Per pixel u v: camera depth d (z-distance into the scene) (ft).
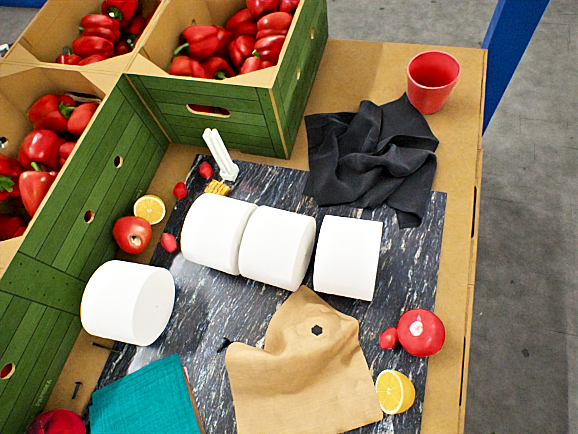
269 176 2.744
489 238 4.311
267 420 2.047
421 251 2.350
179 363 2.241
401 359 2.097
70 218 2.190
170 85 2.373
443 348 2.101
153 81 2.381
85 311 2.048
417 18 6.024
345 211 2.540
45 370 2.206
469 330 2.134
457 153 2.630
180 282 2.474
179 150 2.974
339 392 2.025
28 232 1.942
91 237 2.377
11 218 2.649
